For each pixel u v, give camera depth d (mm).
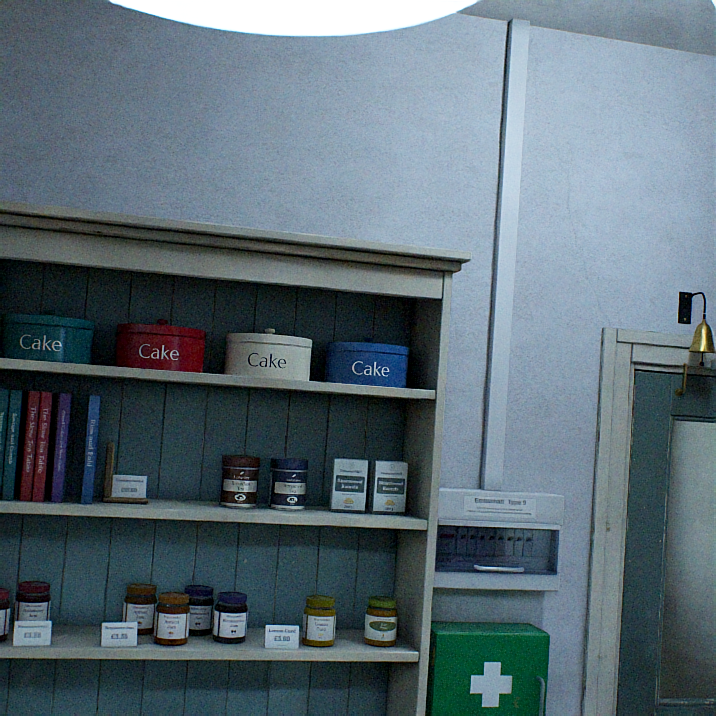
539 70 2803
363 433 2554
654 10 2646
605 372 2796
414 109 2713
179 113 2564
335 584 2523
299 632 2451
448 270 2367
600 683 2767
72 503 2192
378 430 2564
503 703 2571
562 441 2780
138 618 2306
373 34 2693
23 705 2340
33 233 2157
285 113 2629
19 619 2248
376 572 2549
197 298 2468
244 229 2223
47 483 2276
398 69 2706
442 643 2539
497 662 2571
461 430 2712
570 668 2762
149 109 2547
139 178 2535
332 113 2659
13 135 2467
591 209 2826
